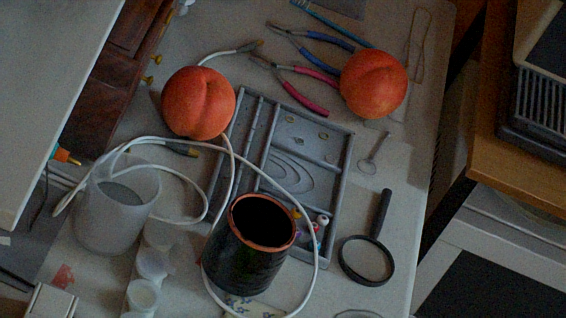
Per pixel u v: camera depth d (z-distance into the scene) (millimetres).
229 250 1299
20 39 887
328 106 1604
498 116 1588
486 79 1659
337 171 1520
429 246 1631
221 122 1443
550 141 1557
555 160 1581
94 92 1325
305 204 1461
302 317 1364
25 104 849
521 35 1641
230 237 1294
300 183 1489
